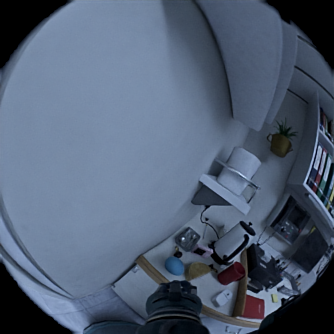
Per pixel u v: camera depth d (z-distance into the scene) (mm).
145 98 60
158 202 156
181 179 170
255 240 577
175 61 55
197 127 121
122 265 256
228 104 152
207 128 141
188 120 102
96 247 104
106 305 297
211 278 304
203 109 110
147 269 274
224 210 792
